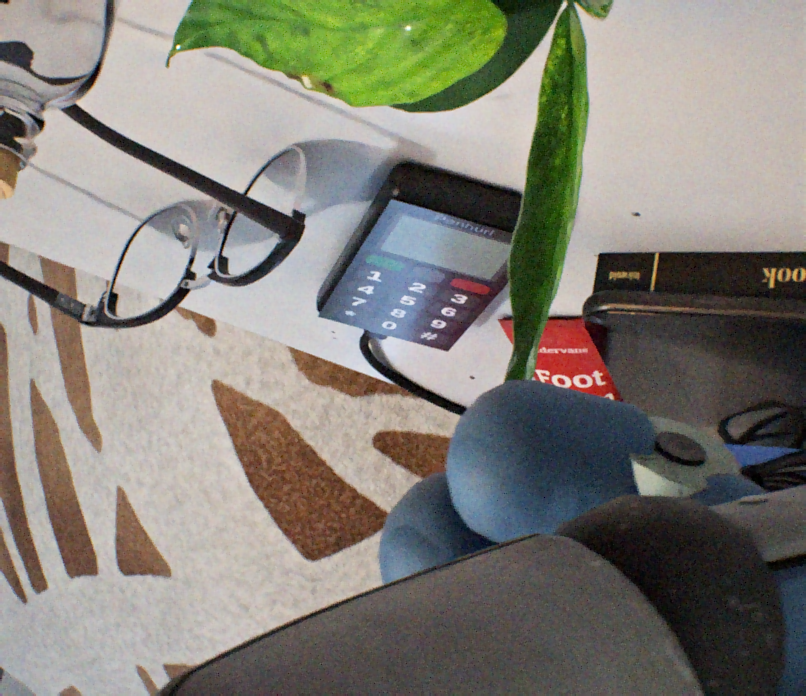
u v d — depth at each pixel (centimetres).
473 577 12.2
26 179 70.0
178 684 11.7
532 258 36.9
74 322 109.7
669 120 57.2
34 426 117.0
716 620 12.5
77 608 118.6
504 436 17.0
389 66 40.7
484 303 69.1
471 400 83.0
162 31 57.9
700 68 54.1
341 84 41.9
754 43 52.3
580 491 17.0
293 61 42.7
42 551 120.2
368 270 68.3
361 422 96.3
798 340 63.4
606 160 60.3
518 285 36.9
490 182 63.3
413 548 18.0
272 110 61.4
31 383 116.8
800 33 51.3
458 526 17.9
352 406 95.9
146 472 104.5
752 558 12.9
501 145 60.7
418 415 96.8
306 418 96.1
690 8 51.3
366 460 97.3
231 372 97.1
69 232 74.0
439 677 11.3
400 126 60.8
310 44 41.7
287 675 11.3
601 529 12.9
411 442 97.4
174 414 100.7
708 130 57.3
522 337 36.2
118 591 112.1
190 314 97.7
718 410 70.7
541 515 17.1
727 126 56.8
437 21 39.6
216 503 100.9
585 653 11.8
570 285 69.8
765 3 50.3
